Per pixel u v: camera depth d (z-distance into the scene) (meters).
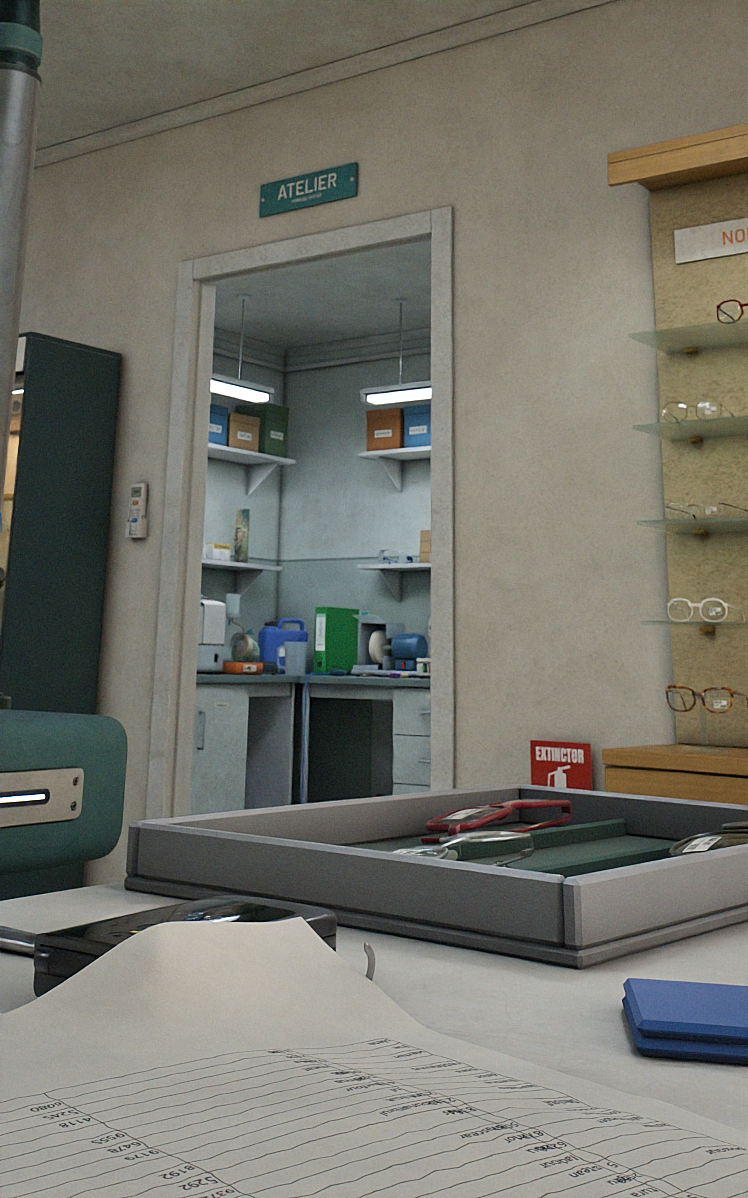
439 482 3.454
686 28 3.350
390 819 0.830
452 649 3.323
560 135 3.496
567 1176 0.302
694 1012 0.426
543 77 3.571
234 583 7.101
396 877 0.580
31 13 1.110
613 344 3.264
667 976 0.517
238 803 5.975
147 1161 0.304
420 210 3.712
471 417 3.456
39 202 4.726
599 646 3.107
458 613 3.346
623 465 3.175
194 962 0.432
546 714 3.147
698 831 0.857
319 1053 0.396
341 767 6.856
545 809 0.924
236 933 0.458
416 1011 0.454
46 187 4.722
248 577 7.064
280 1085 0.357
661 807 0.875
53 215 4.663
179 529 3.958
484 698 3.251
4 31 1.093
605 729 3.054
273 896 0.619
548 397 3.337
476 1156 0.310
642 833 0.879
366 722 6.829
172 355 4.156
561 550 3.220
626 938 0.553
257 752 6.437
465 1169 0.303
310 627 7.172
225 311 6.890
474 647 3.298
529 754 3.149
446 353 3.534
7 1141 0.316
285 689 6.378
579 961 0.523
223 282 4.170
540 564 3.244
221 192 4.196
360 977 0.452
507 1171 0.303
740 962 0.547
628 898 0.557
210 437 6.784
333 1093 0.350
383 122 3.867
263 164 4.115
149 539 4.031
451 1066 0.392
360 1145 0.315
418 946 0.556
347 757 6.849
